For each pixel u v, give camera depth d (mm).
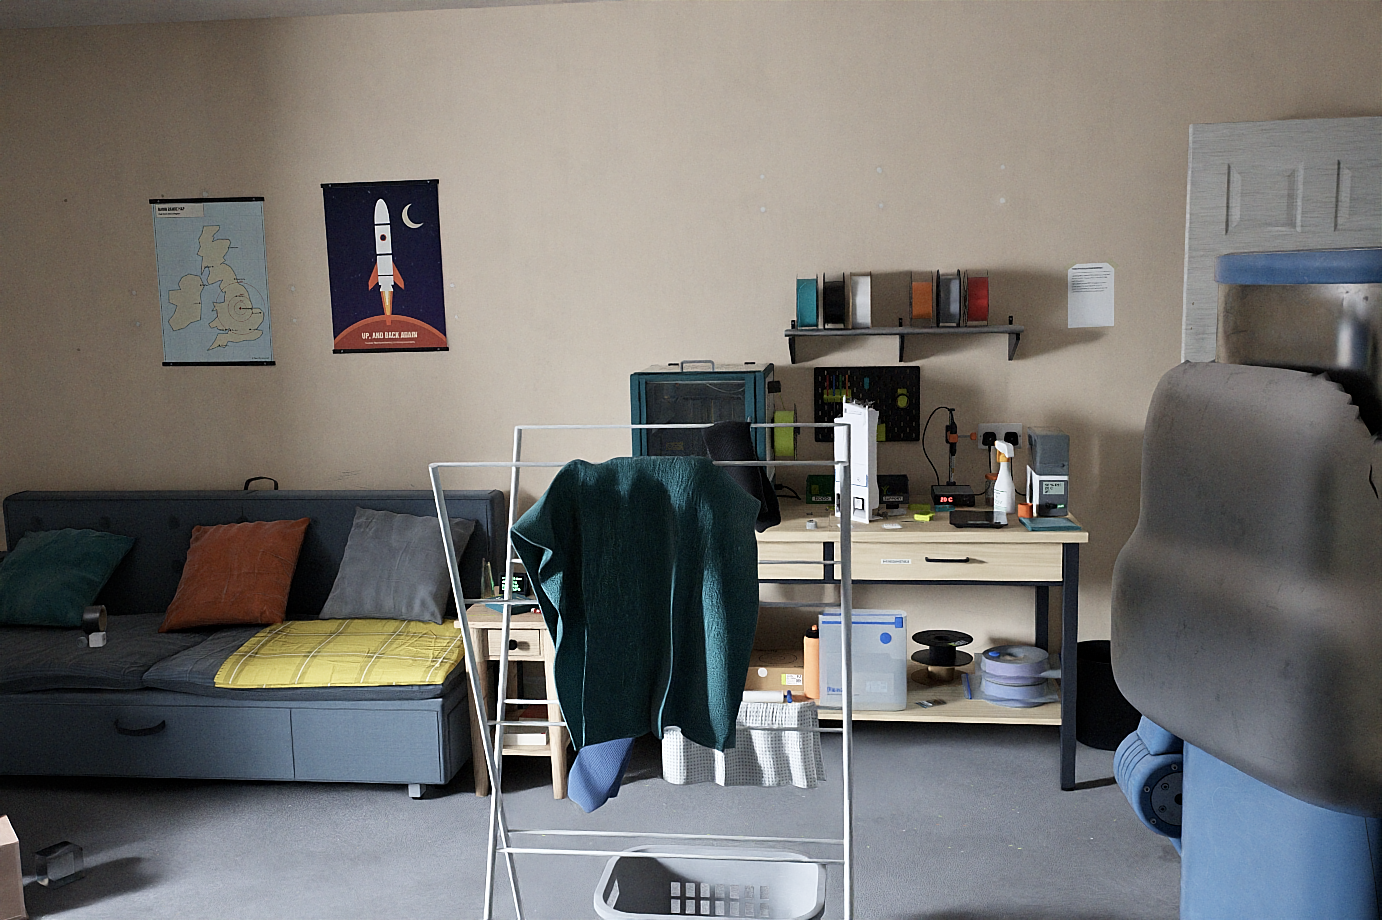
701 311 4403
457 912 3179
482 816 3744
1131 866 3344
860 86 4230
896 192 4263
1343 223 3920
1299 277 1176
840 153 4268
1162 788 1573
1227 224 3950
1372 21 4008
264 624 4329
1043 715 3855
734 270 4369
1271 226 3941
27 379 4761
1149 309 4213
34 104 4605
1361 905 1163
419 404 4581
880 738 4294
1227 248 3956
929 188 4248
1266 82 4071
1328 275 1144
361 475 4648
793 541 3844
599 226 4407
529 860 3452
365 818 3752
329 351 4596
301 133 4495
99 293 4676
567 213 4415
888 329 4146
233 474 4711
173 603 4285
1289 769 1128
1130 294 4214
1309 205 3916
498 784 2207
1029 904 3154
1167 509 1285
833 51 4225
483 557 4417
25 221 4673
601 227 4406
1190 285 3982
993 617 4425
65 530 4512
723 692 1832
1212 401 1223
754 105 4282
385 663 3816
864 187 4274
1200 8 4065
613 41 4312
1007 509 3975
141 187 4598
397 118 4444
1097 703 4126
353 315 4561
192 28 4491
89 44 4547
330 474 4663
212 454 4710
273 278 4584
